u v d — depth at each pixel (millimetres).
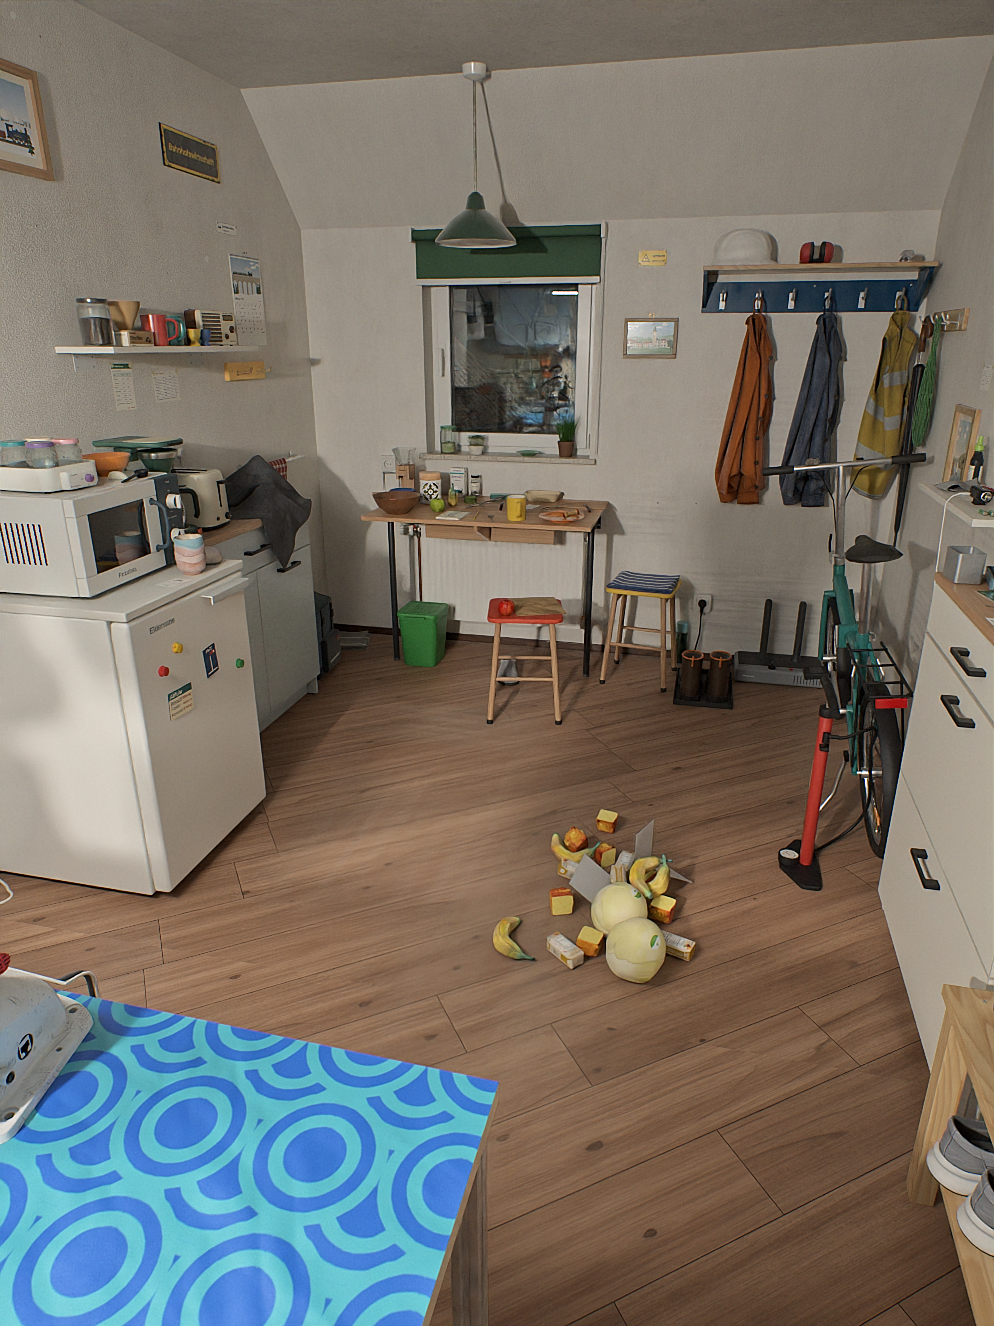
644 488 3954
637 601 4146
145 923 2271
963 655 1726
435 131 3377
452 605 4263
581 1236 1476
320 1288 651
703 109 3126
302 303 3996
